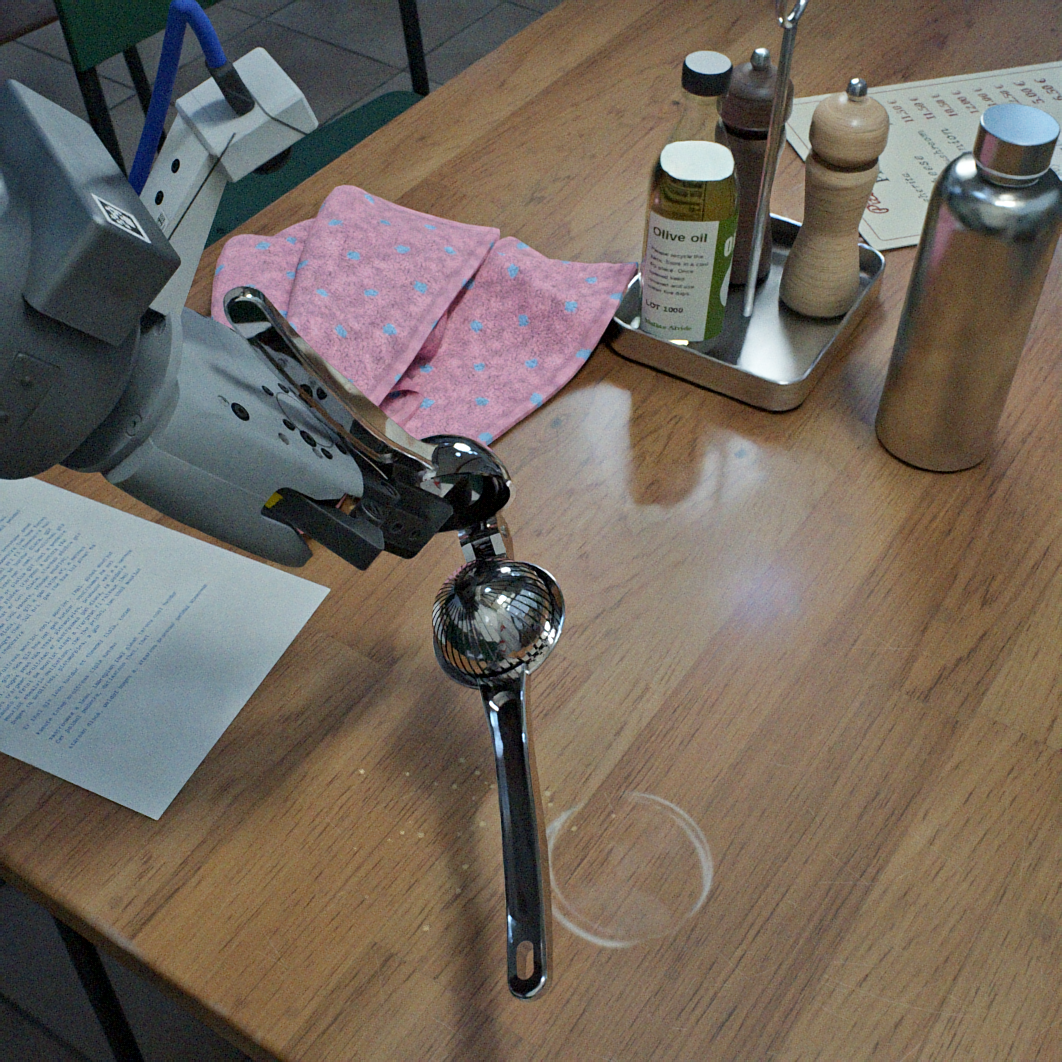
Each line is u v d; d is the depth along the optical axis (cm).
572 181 113.7
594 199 112.0
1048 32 132.0
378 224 98.8
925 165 115.8
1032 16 134.1
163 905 69.9
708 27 131.3
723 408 95.6
